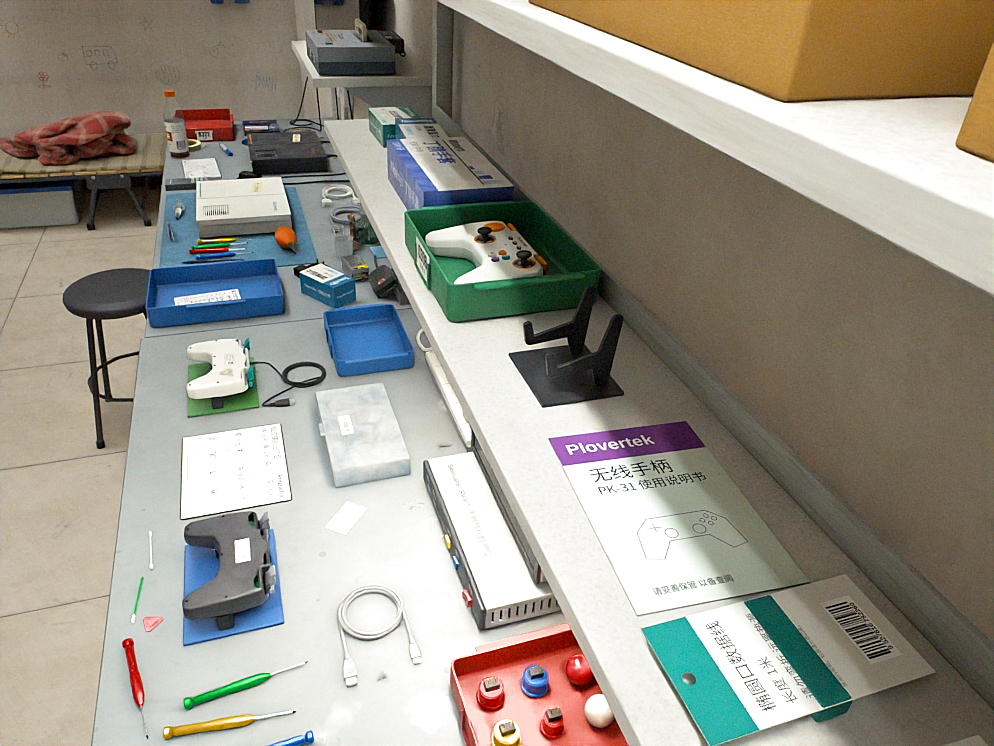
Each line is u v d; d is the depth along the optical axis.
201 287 1.745
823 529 0.535
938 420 0.489
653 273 0.813
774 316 0.631
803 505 0.552
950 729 0.408
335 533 1.073
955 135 0.229
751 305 0.659
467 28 1.311
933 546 0.506
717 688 0.407
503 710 0.851
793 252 0.599
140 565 1.005
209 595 0.901
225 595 0.900
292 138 2.612
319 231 2.070
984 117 0.205
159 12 3.960
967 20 0.260
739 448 0.610
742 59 0.270
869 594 0.486
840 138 0.219
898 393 0.517
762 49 0.259
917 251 0.190
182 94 4.201
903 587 0.472
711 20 0.283
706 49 0.289
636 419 0.637
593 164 0.915
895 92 0.267
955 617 0.437
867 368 0.541
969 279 0.177
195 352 1.364
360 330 1.557
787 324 0.617
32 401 2.573
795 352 0.612
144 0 3.911
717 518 0.536
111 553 2.021
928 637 0.458
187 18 4.015
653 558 0.501
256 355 1.462
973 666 0.430
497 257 0.817
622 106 0.829
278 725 0.826
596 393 0.660
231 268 1.771
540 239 0.934
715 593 0.478
